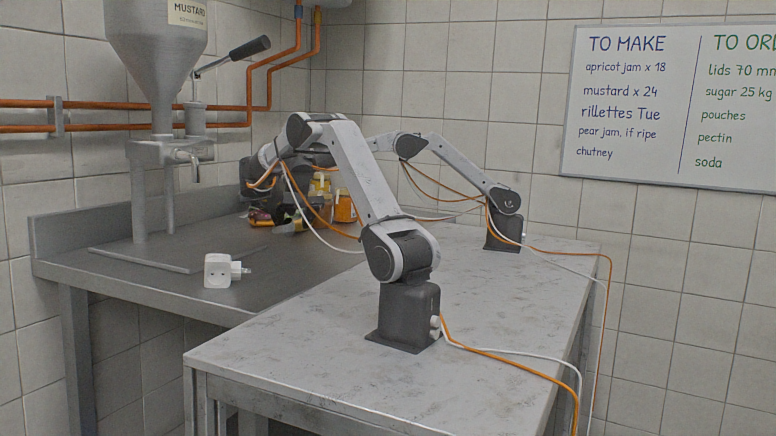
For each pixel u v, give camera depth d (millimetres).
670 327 1620
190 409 749
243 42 1668
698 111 1490
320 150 1266
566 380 1782
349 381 685
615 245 1650
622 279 1657
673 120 1519
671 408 1656
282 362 727
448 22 1762
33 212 1155
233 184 1681
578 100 1617
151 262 1131
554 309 967
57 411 1263
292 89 1922
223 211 1649
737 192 1495
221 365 712
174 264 1117
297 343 786
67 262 1138
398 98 1876
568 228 1701
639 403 1694
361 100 1938
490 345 808
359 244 1389
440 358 759
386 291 791
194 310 972
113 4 1060
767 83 1414
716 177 1497
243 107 1664
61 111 1151
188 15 1095
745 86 1435
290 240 1398
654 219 1592
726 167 1483
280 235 1445
